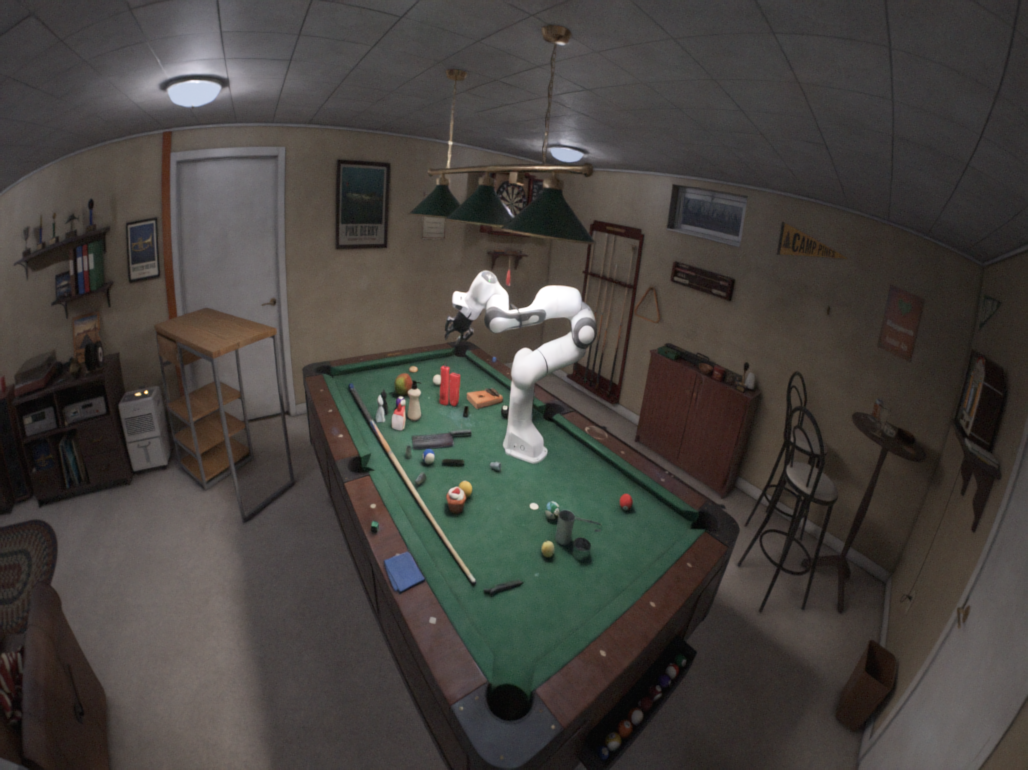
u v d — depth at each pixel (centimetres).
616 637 99.4
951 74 40.4
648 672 129.5
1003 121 33.0
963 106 45.8
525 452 181.3
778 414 294.4
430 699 93.8
